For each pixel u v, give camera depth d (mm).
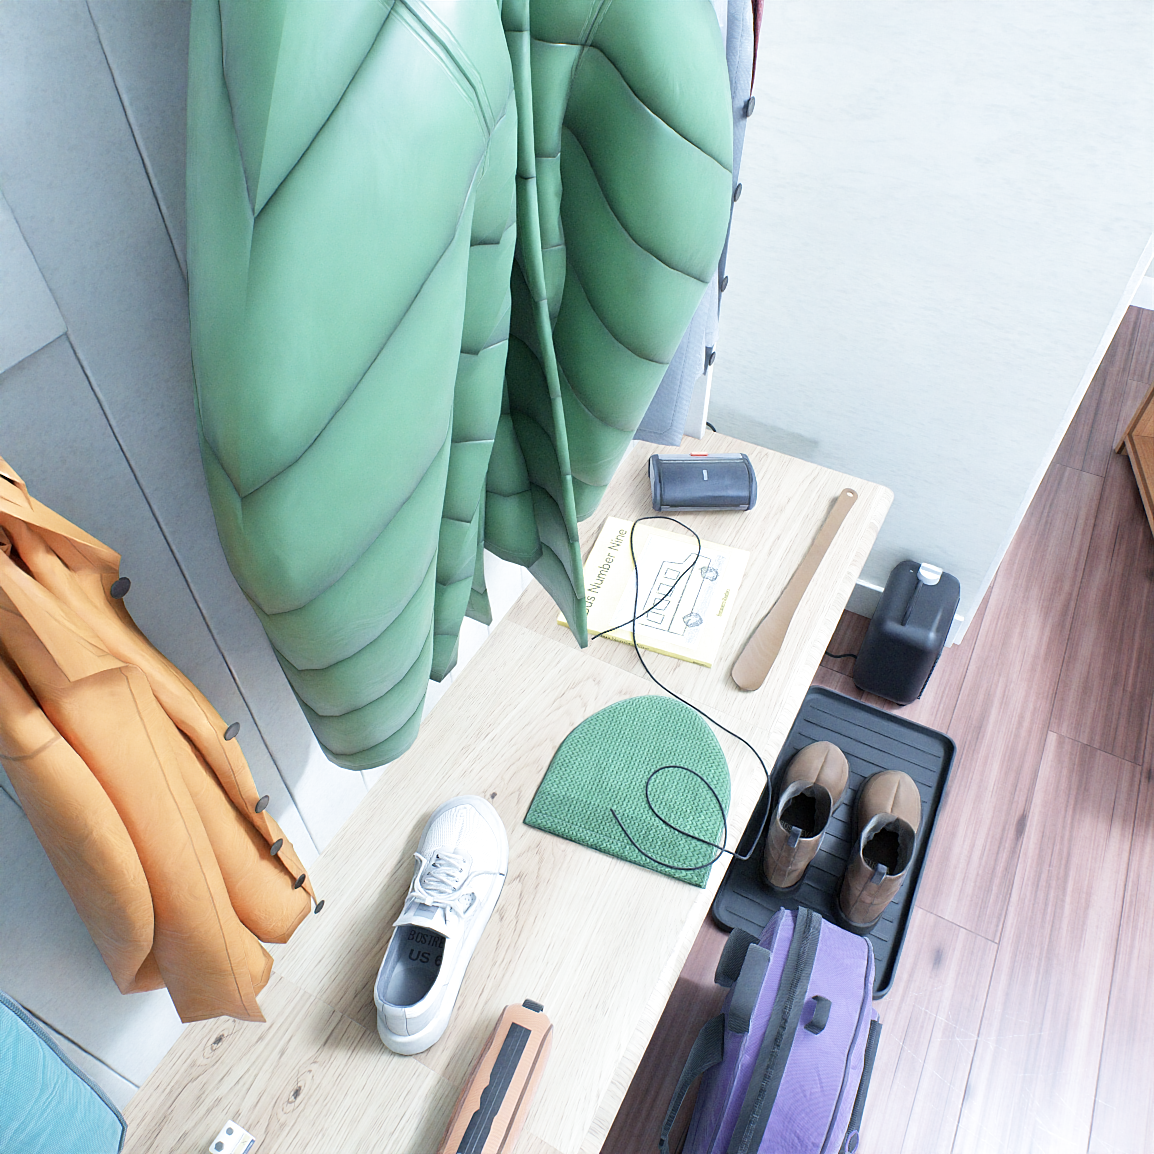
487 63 424
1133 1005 1338
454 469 639
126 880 527
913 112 1197
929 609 1570
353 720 683
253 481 442
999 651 1776
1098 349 1288
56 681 444
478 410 607
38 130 462
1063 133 1132
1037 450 1429
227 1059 871
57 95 464
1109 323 1258
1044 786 1579
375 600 550
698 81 594
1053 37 1073
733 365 1598
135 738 500
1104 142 1117
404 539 529
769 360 1555
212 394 425
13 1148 467
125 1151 820
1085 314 1261
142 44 495
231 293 397
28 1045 458
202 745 554
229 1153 785
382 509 496
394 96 396
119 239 524
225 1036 885
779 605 1244
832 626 1235
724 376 1623
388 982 883
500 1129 786
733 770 1080
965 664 1755
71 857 516
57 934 683
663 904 972
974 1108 1248
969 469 1510
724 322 1548
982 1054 1294
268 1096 850
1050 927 1415
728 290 1504
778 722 1126
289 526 462
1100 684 1723
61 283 502
